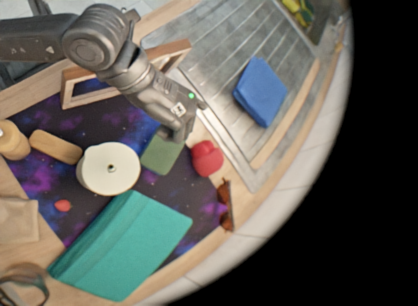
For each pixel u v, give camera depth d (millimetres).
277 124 487
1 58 429
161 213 372
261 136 476
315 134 413
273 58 582
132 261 324
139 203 388
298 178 334
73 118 520
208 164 414
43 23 373
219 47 603
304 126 466
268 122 467
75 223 412
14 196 443
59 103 535
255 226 317
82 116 521
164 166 434
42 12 1124
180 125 326
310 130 456
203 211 400
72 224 411
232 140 477
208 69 574
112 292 287
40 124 514
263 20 648
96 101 536
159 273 334
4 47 408
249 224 344
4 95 549
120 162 358
